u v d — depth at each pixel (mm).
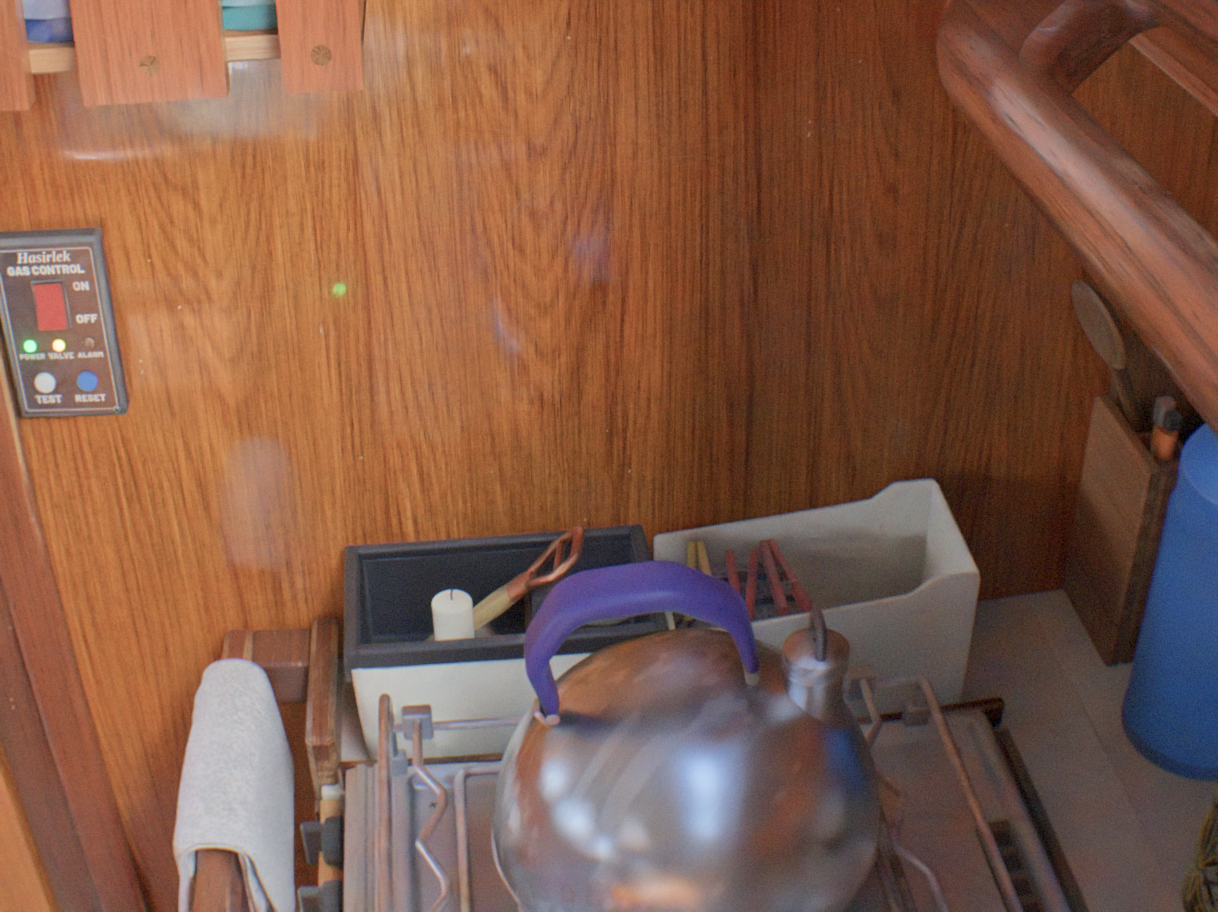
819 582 1056
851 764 754
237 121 920
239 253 950
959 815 859
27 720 1062
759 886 704
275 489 1011
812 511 1034
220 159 928
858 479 1044
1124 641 1000
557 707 763
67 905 1138
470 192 947
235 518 1017
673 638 810
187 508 1012
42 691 1040
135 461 997
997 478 1054
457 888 829
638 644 809
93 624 1042
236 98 915
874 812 762
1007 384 1027
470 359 987
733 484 1036
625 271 973
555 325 983
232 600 1042
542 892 736
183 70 739
